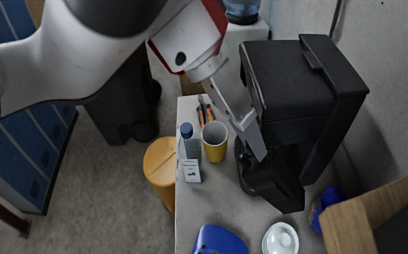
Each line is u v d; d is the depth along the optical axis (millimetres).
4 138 1087
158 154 1356
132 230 1427
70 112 2084
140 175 1720
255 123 271
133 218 1486
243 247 483
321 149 447
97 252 1314
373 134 429
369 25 394
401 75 312
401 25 288
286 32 960
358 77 349
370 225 118
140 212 1515
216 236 505
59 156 1823
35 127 1475
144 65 1788
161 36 196
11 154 1150
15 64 130
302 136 403
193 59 204
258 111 365
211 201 599
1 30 1024
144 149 1887
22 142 1291
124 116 1616
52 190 1637
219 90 231
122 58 148
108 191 1637
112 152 1891
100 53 124
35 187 1393
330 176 599
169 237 1388
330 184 582
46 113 1648
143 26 129
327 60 387
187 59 205
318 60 390
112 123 1676
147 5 122
